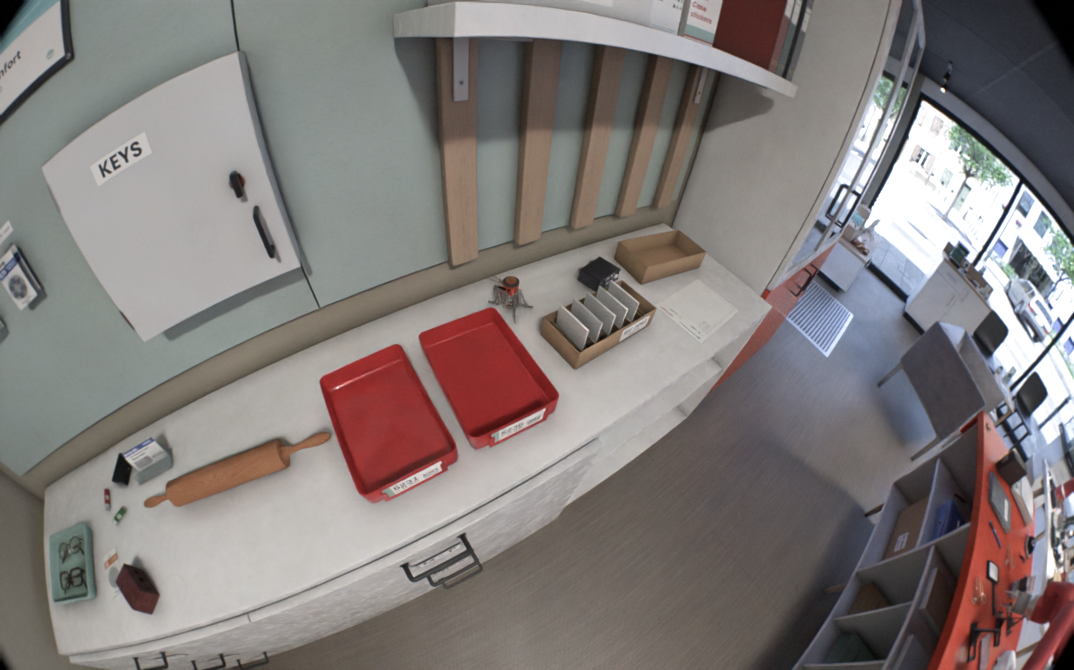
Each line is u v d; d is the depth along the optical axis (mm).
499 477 543
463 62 420
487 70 472
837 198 1212
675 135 795
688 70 661
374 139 462
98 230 211
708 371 1103
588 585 1162
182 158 253
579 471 682
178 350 456
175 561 349
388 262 640
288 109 352
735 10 436
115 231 233
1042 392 1015
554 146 657
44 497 282
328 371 641
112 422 419
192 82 203
